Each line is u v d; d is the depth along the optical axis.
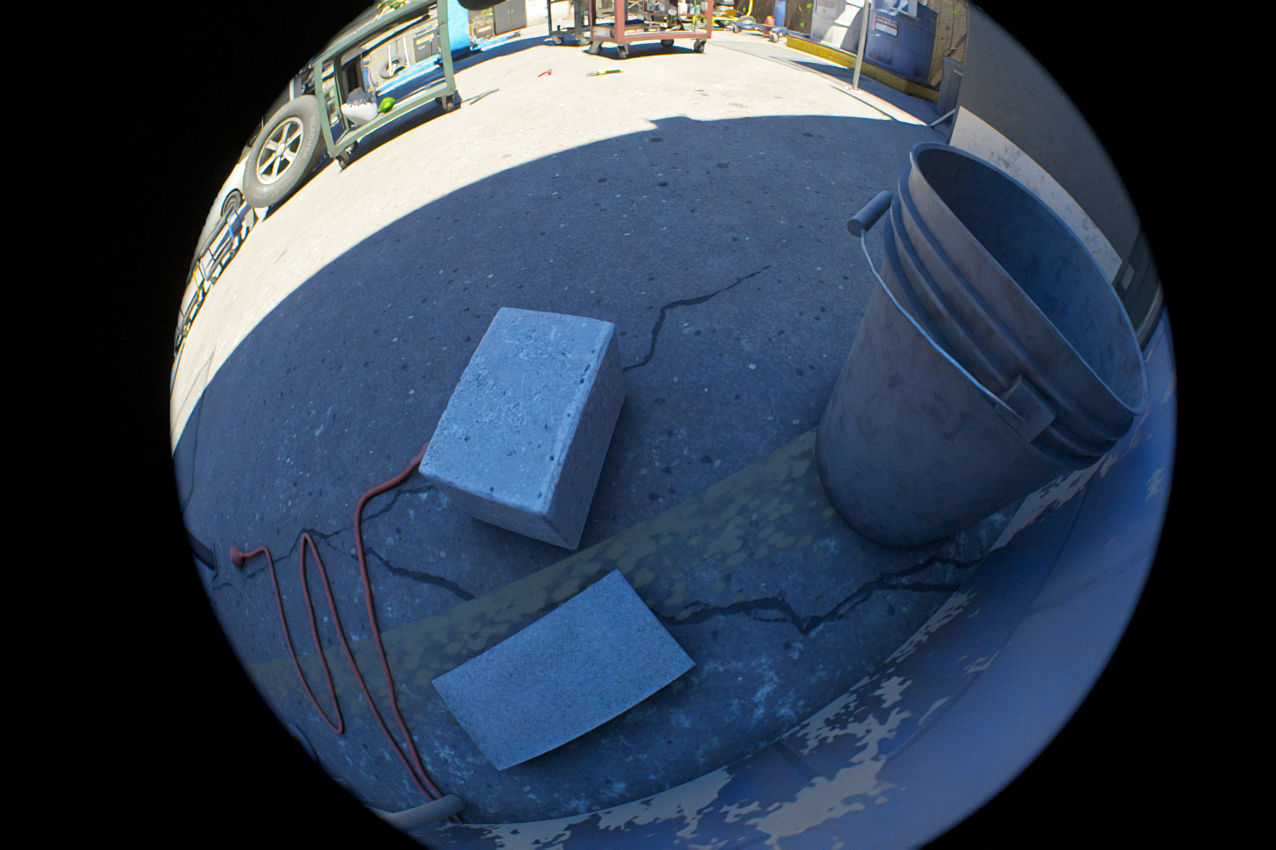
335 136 1.992
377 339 0.603
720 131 1.012
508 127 1.099
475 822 0.225
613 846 0.170
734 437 0.518
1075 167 0.559
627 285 0.651
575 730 0.293
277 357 0.594
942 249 0.195
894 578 0.421
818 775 0.201
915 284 0.235
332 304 0.664
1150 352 0.194
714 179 0.841
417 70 3.049
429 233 0.763
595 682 0.322
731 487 0.484
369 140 1.417
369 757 0.241
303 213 1.017
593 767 0.308
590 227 0.737
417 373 0.564
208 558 0.279
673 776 0.306
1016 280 0.331
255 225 1.233
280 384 0.555
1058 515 0.290
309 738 0.198
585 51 2.010
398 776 0.239
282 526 0.411
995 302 0.168
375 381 0.557
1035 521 0.350
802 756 0.252
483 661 0.322
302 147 1.049
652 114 1.090
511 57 2.287
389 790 0.211
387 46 4.245
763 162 0.905
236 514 0.395
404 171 1.001
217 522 0.366
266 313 0.685
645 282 0.655
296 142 1.117
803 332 0.607
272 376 0.567
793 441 0.514
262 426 0.503
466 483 0.333
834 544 0.447
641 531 0.456
